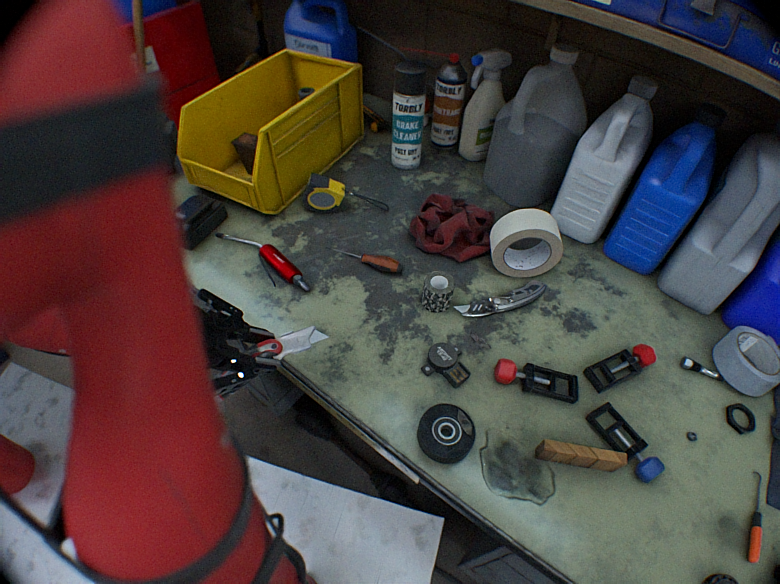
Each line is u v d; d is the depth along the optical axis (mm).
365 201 858
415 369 620
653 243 692
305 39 1000
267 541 246
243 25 1318
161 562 156
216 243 773
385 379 608
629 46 705
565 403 592
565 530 486
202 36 1228
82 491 150
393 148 904
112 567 153
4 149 57
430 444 526
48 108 62
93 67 69
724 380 609
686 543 472
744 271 600
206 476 156
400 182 901
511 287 724
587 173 696
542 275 744
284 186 816
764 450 544
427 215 753
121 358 124
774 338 628
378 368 619
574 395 582
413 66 772
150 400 132
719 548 465
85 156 70
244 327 492
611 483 521
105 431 140
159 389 130
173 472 147
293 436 1507
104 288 105
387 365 623
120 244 90
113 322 117
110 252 89
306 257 756
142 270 100
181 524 155
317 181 779
